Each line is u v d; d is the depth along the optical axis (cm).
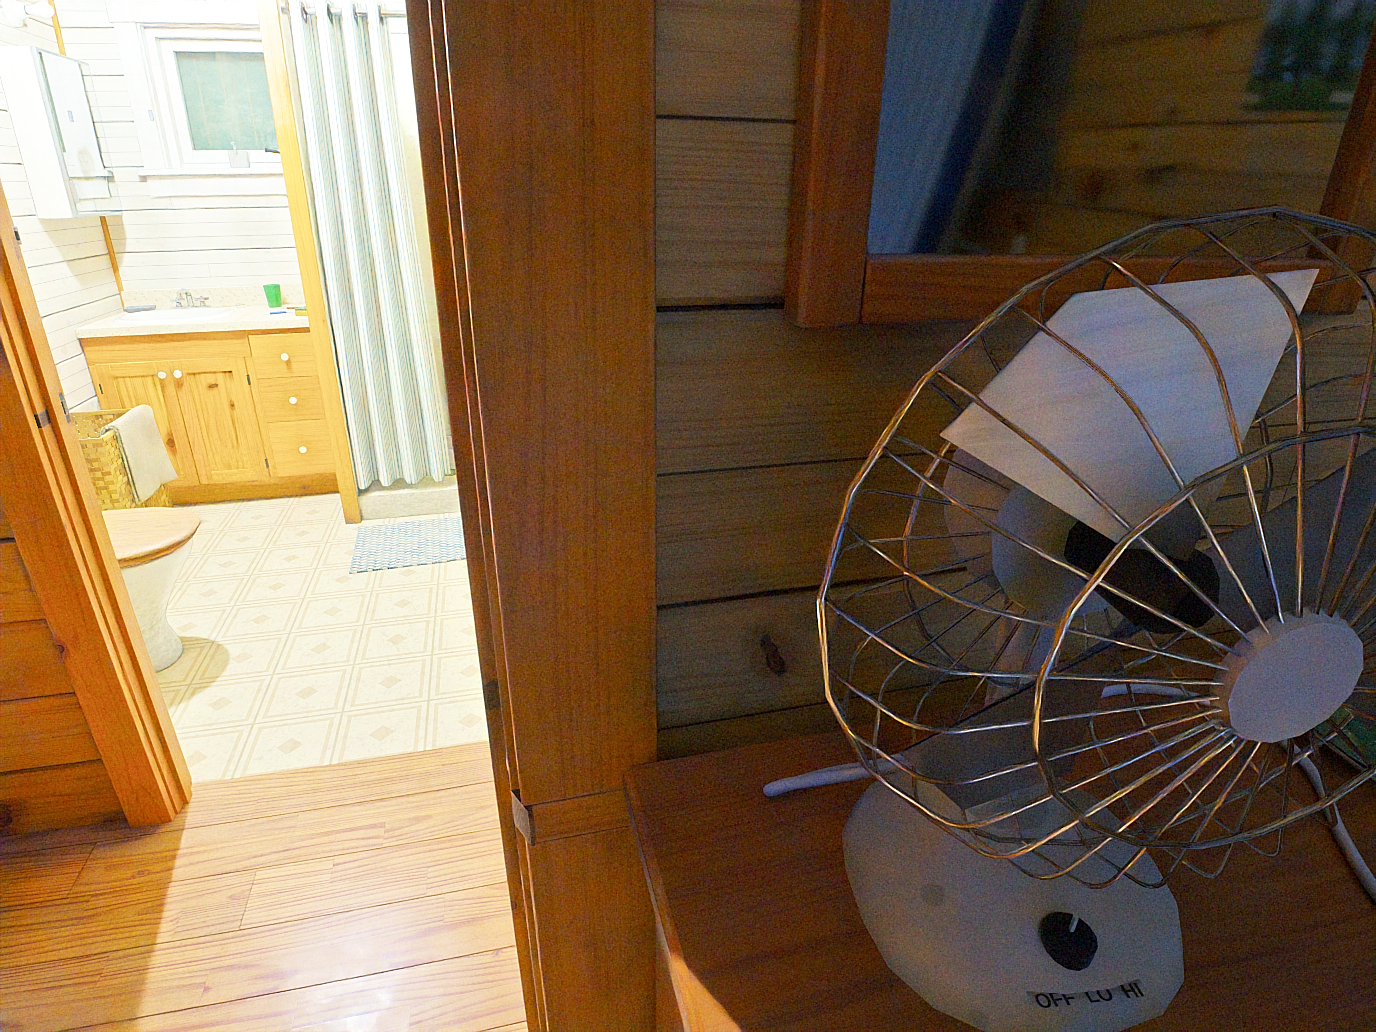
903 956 31.2
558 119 31.3
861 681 51.1
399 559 281.0
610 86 31.3
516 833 48.7
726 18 33.0
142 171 307.5
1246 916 33.6
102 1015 122.4
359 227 277.1
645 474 38.9
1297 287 18.9
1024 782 28.4
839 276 36.6
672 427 40.2
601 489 38.6
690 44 33.1
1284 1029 28.7
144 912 141.3
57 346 273.7
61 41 284.9
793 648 48.4
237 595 256.0
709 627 46.0
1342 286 45.1
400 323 295.1
